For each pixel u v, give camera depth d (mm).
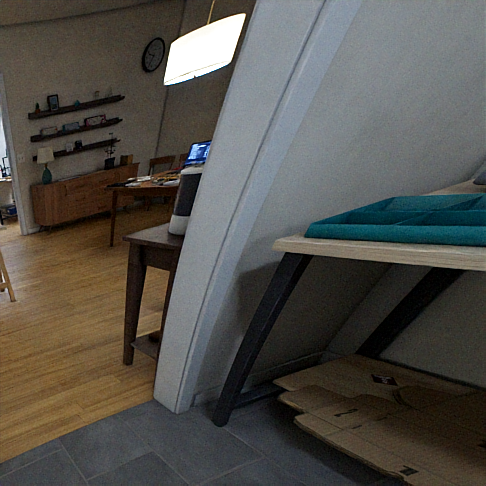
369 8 594
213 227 793
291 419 1215
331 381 1162
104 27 3919
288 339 1242
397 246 605
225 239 785
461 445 928
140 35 4103
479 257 541
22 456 1202
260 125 652
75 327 2021
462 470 876
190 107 4352
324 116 683
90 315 2141
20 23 3607
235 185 719
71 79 4034
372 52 642
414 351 1199
